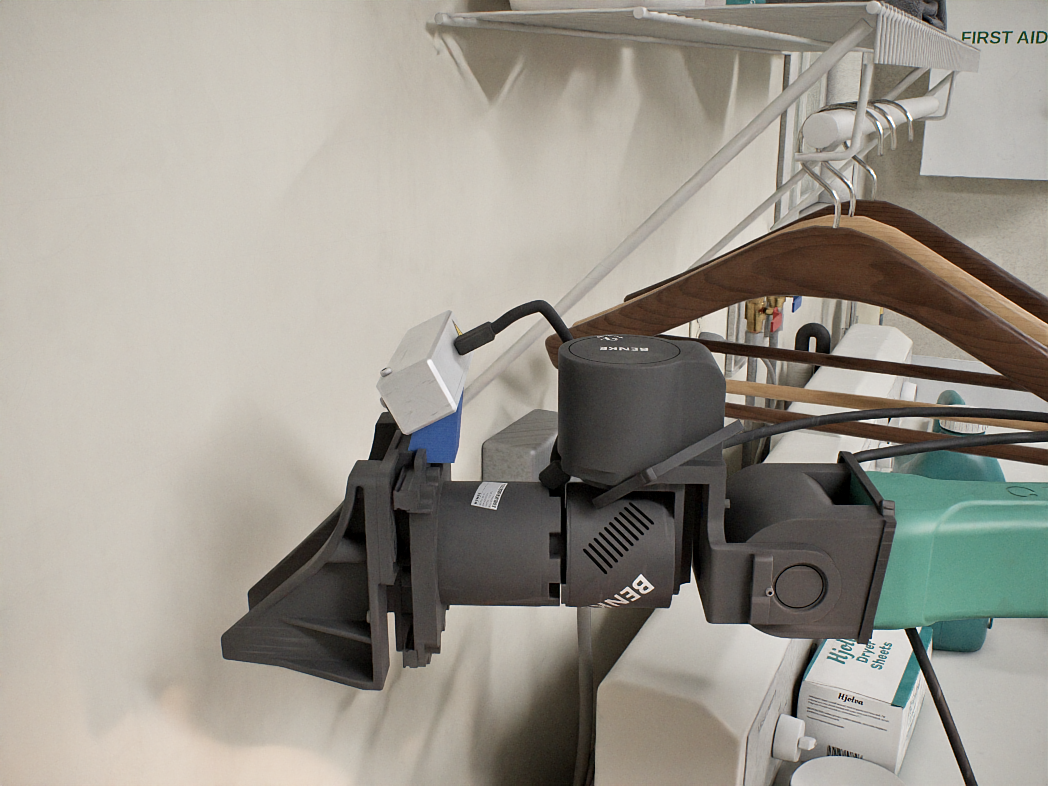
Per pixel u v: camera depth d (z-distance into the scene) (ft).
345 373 2.289
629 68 3.603
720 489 1.437
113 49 1.602
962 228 8.883
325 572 1.489
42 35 1.483
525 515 1.484
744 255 2.435
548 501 1.500
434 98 2.474
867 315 8.202
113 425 1.703
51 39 1.498
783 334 6.644
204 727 2.007
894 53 2.230
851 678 3.234
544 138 3.055
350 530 1.465
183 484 1.871
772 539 1.429
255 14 1.880
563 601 1.507
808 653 3.489
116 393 1.700
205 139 1.809
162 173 1.729
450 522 1.481
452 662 2.950
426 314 2.572
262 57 1.912
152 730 1.876
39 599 1.609
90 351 1.640
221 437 1.948
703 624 3.010
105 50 1.588
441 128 2.521
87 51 1.558
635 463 1.419
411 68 2.368
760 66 5.250
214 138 1.828
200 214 1.822
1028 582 1.468
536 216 3.074
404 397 1.345
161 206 1.736
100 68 1.584
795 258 2.377
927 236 2.790
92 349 1.643
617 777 2.811
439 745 2.942
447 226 2.609
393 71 2.304
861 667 3.293
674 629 2.984
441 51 2.475
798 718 3.264
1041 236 8.625
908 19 2.375
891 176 9.026
